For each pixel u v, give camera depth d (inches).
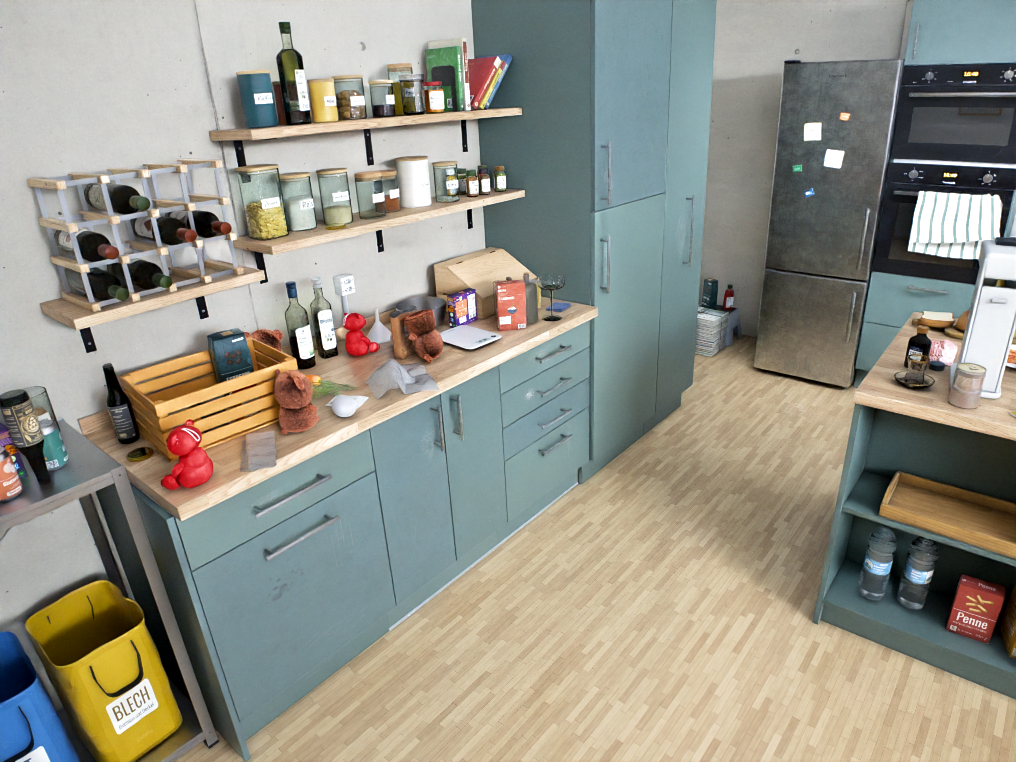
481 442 95.11
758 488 120.88
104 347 74.04
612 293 112.73
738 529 110.07
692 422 145.75
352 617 82.64
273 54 81.47
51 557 74.35
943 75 123.79
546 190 107.39
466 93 96.78
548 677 83.96
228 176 80.76
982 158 124.31
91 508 76.08
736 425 143.50
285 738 77.08
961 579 79.09
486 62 101.15
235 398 70.36
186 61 73.72
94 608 75.95
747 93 170.62
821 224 145.95
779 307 158.59
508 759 73.55
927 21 122.48
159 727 72.79
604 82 97.15
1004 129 122.37
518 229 113.92
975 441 78.61
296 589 74.57
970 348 70.91
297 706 81.29
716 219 187.85
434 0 98.73
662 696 80.37
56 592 75.59
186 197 68.63
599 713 78.60
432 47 97.68
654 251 121.11
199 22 73.76
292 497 69.19
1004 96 117.09
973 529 75.51
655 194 116.68
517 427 101.24
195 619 66.12
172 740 73.83
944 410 69.88
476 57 107.24
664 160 116.44
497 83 101.57
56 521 73.98
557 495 120.44
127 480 61.87
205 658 69.15
